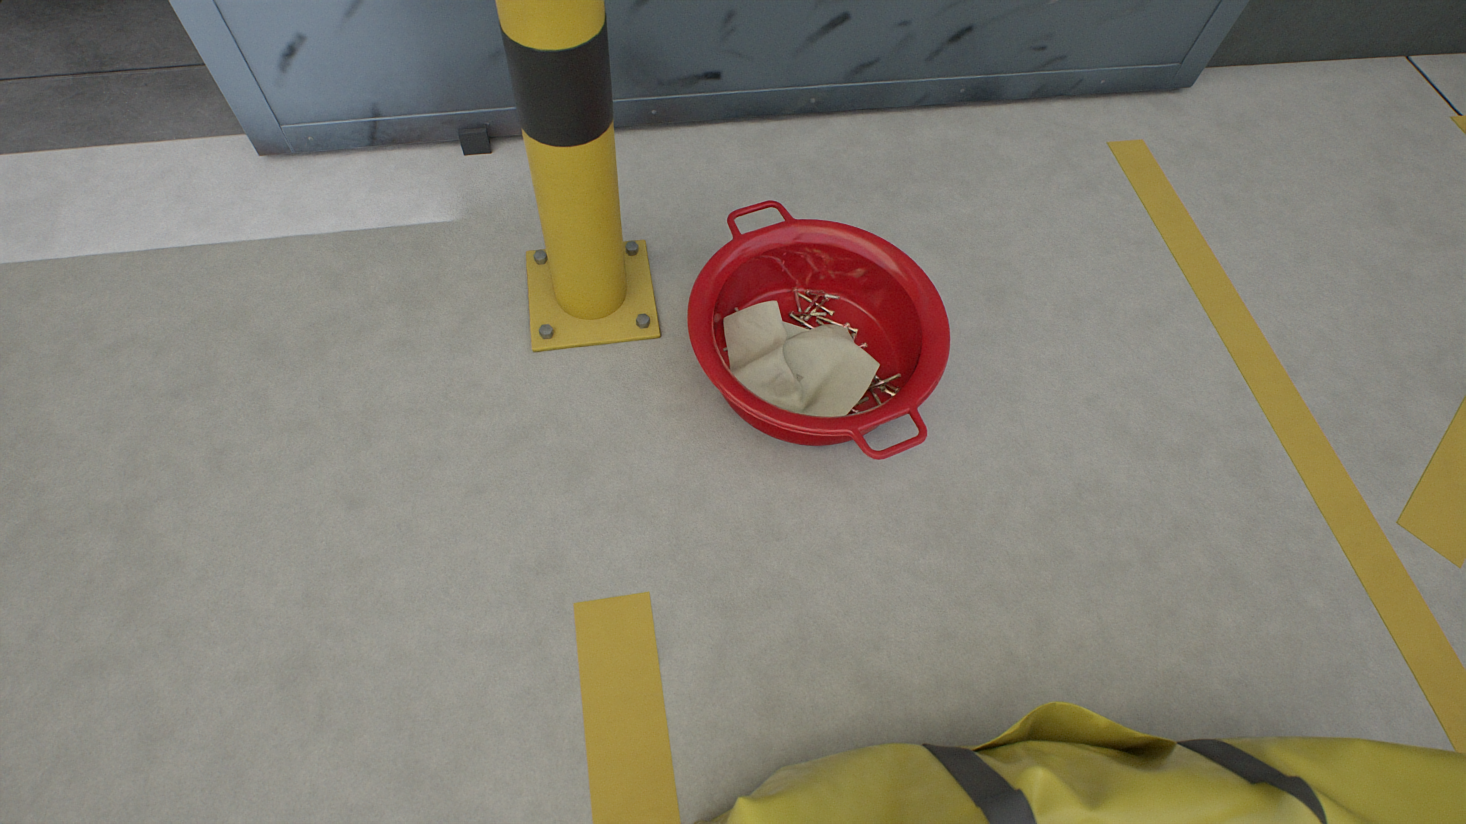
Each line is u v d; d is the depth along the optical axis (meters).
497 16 1.225
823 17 1.329
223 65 1.208
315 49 1.217
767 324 1.208
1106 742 0.831
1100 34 1.459
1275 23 1.605
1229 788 0.677
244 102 1.268
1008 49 1.453
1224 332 1.314
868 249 1.206
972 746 0.792
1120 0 1.401
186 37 1.536
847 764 0.749
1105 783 0.698
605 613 1.020
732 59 1.370
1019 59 1.478
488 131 1.405
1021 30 1.421
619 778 0.923
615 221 1.097
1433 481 1.192
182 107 1.438
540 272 1.280
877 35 1.378
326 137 1.354
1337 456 1.204
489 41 1.259
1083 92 1.572
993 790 0.682
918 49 1.419
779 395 1.171
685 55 1.347
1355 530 1.142
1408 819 0.670
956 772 0.731
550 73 0.846
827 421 1.043
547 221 1.067
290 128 1.326
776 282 1.283
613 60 1.330
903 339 1.228
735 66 1.384
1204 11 1.453
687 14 1.280
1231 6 1.448
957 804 0.680
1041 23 1.415
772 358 1.152
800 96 1.461
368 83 1.284
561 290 1.195
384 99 1.315
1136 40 1.485
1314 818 0.663
